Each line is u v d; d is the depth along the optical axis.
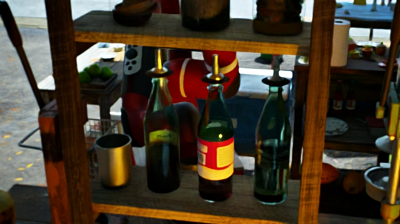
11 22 1.152
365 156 3.816
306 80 3.450
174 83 1.776
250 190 1.133
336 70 2.847
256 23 0.949
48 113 1.273
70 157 1.003
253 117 3.101
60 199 1.336
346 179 3.295
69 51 0.924
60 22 0.903
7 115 4.321
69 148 0.995
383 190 1.319
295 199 1.105
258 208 1.071
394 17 1.059
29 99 4.648
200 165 1.068
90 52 3.515
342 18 4.732
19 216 1.615
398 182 1.259
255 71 3.365
